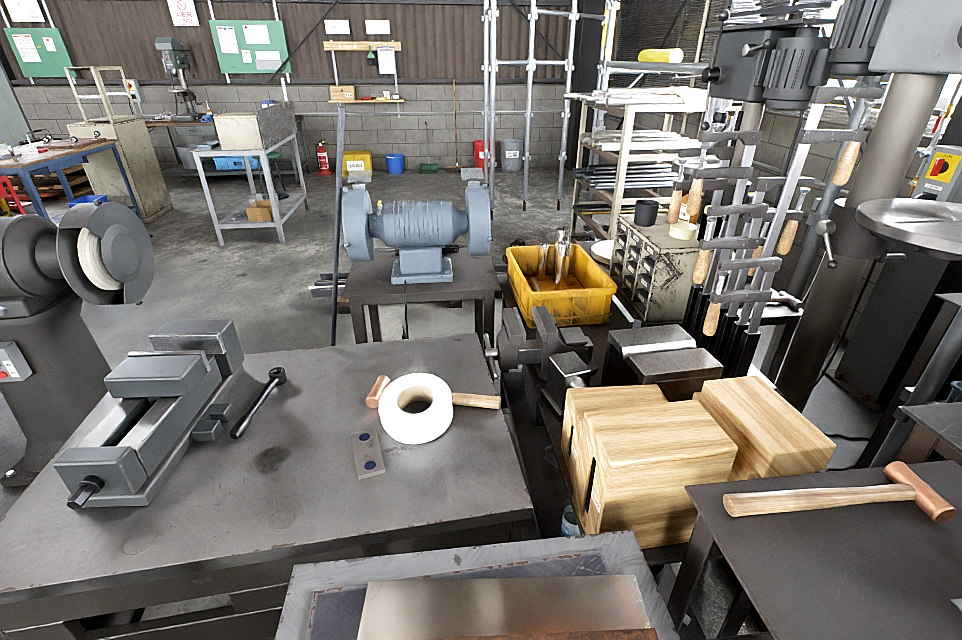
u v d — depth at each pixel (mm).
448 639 560
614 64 3457
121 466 792
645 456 760
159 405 928
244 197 5809
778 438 811
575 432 964
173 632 842
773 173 3431
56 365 1763
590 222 3582
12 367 1671
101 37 6095
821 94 961
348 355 1265
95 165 4554
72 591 731
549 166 7471
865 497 670
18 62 6037
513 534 886
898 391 1614
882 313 2253
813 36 1365
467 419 1042
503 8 6457
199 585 795
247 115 3839
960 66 923
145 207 4834
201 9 6074
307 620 611
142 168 4819
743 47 1531
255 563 795
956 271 2131
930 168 1920
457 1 6270
